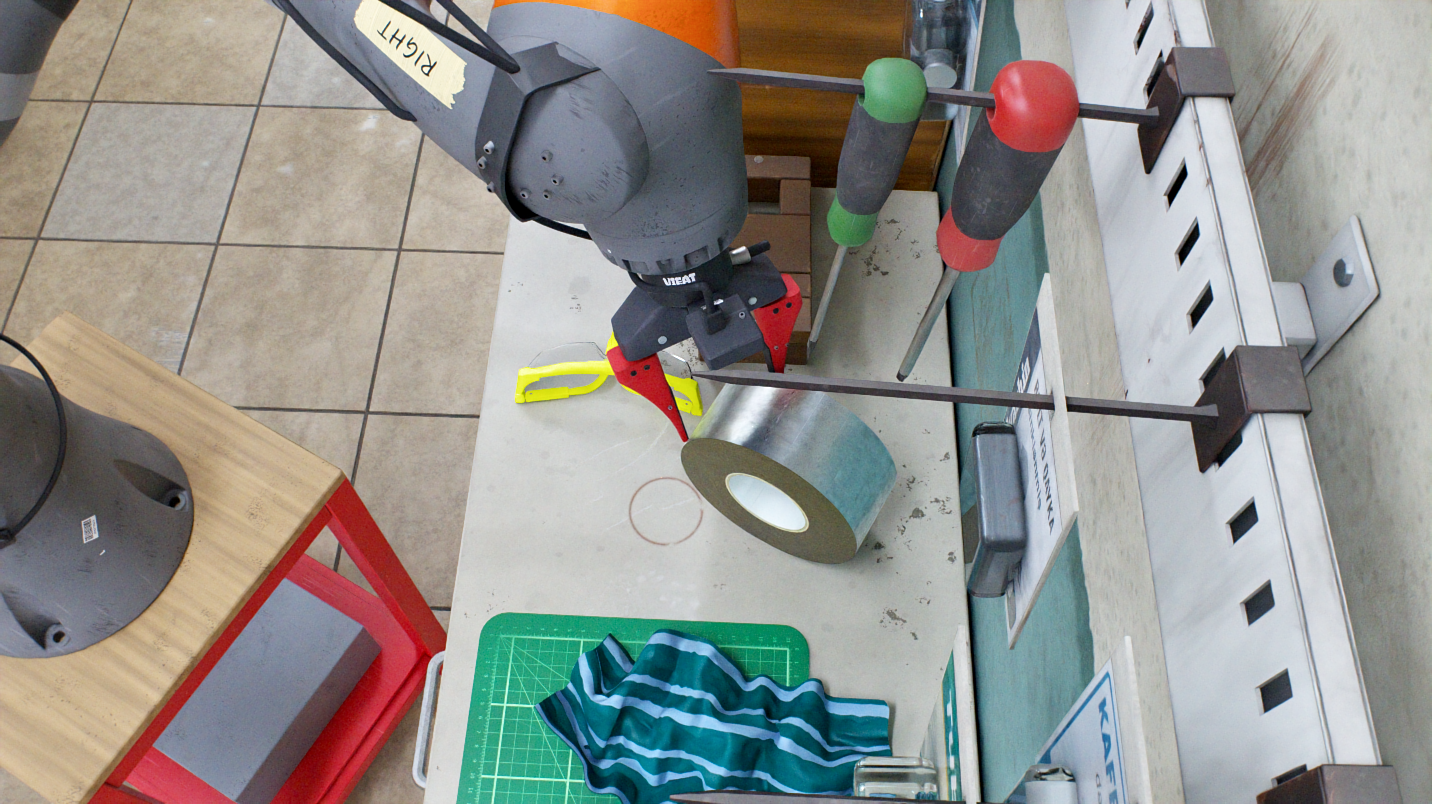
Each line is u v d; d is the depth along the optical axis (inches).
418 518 72.43
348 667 59.53
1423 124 12.56
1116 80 18.15
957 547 34.89
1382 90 13.39
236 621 42.44
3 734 39.36
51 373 46.16
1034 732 27.19
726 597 34.04
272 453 44.61
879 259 39.90
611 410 36.95
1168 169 15.86
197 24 92.51
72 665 40.54
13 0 26.94
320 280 80.85
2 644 39.96
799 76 15.68
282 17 92.96
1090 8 19.61
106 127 87.25
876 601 34.05
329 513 45.03
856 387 13.47
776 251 37.49
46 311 79.33
